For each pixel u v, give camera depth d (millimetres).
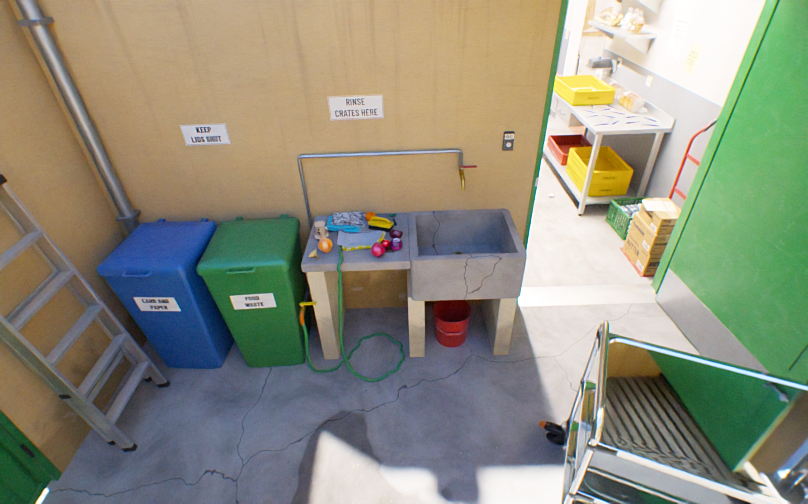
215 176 2586
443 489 2128
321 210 2724
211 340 2633
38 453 2130
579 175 4201
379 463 2248
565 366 2707
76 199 2430
